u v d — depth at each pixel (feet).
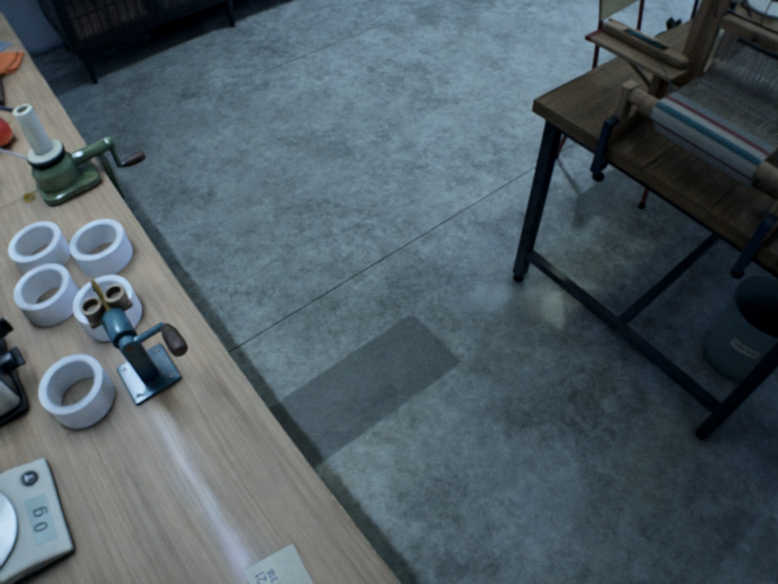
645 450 5.368
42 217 3.625
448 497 5.197
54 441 2.631
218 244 7.287
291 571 2.248
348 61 9.932
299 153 8.357
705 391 5.154
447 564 4.821
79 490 2.478
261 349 6.283
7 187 3.844
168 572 2.252
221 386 2.801
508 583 4.692
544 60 9.792
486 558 4.835
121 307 2.578
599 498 5.107
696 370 5.884
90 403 2.594
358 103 9.097
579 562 4.762
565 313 6.424
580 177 7.836
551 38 10.289
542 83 9.327
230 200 7.791
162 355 2.893
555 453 5.409
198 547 2.317
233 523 2.380
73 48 9.212
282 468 2.531
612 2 6.333
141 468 2.542
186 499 2.449
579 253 6.971
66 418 2.584
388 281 6.807
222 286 6.855
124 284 3.021
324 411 5.795
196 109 9.216
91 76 9.811
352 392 5.918
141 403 2.747
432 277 6.820
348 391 5.927
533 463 5.359
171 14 9.937
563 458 5.373
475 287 6.704
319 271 6.942
